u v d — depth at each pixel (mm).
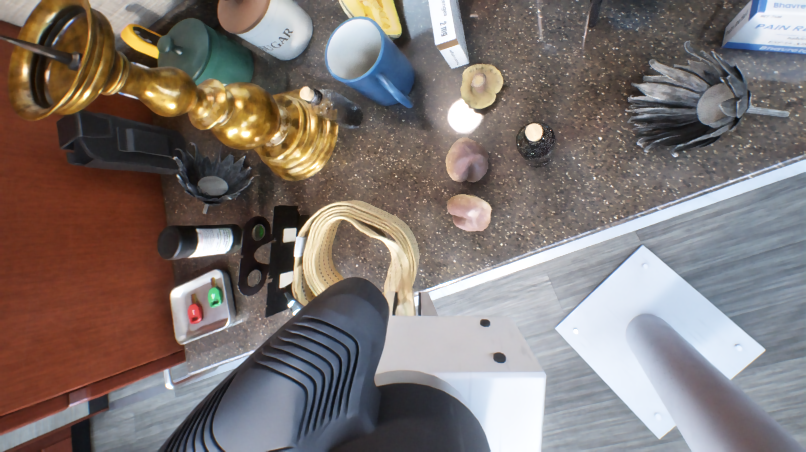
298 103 457
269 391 97
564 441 1116
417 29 464
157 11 559
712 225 1065
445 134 428
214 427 97
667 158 344
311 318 103
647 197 345
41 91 275
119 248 505
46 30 276
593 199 361
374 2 448
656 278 1084
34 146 464
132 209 542
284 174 492
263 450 99
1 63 468
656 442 1036
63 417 1687
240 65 532
